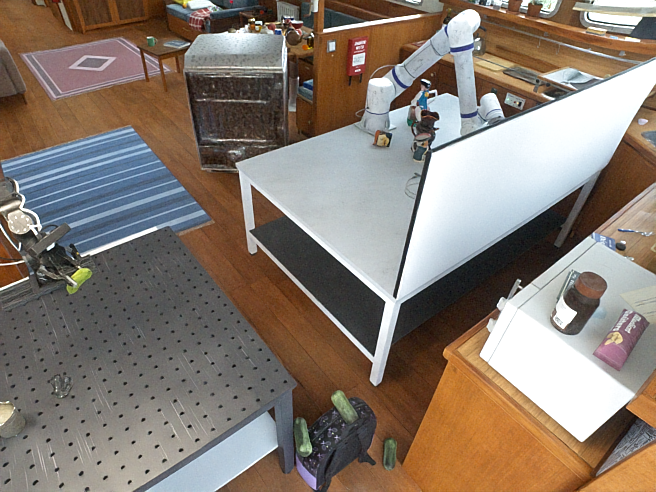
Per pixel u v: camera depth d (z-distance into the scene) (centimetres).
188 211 318.2
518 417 110.4
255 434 169.8
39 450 113.3
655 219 177.3
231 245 291.1
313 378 215.6
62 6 681.9
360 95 362.8
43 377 130.3
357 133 270.0
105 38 660.4
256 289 260.6
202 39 327.3
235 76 305.3
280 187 220.7
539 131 157.1
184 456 114.4
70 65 560.9
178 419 122.4
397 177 231.4
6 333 142.2
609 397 90.6
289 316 245.3
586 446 102.7
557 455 103.7
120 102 467.0
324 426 154.4
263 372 134.8
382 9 427.6
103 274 165.3
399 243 189.2
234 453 163.8
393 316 174.2
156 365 135.7
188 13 618.1
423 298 227.9
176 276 165.7
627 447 91.7
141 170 359.6
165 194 333.9
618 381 87.8
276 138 341.0
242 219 313.6
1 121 428.8
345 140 262.4
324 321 243.3
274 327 239.0
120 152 381.8
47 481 107.6
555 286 108.9
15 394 125.4
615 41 266.4
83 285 160.6
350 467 183.5
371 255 182.6
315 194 216.9
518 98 294.3
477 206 159.8
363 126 272.8
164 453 114.8
